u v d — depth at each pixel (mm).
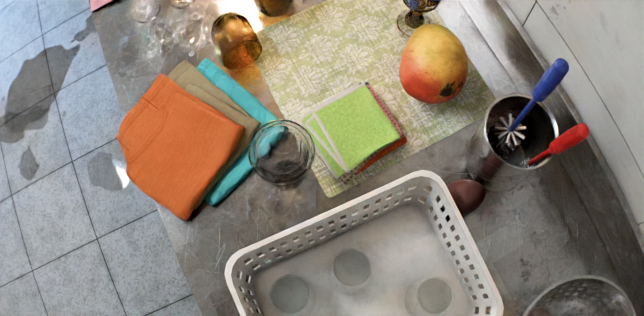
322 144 926
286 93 981
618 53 673
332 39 1016
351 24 1027
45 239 1692
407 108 971
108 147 1799
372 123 928
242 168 926
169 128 942
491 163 825
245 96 957
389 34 1020
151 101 972
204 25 1032
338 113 934
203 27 1030
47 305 1616
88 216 1721
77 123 1830
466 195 860
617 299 767
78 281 1648
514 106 860
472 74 993
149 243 1694
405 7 1040
